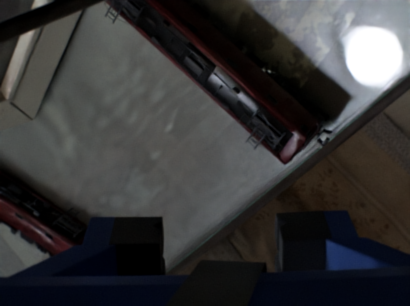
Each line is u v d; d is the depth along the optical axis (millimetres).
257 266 129
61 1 184
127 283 126
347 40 361
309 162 404
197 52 361
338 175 1349
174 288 124
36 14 177
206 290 114
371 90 365
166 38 367
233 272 125
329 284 124
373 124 1274
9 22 172
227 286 116
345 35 360
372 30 353
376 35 353
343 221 171
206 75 363
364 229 1372
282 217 175
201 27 366
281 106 358
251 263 131
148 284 126
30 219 479
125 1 368
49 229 474
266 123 356
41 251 488
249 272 125
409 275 126
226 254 1233
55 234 473
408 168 1278
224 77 361
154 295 122
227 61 360
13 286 125
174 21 362
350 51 362
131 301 121
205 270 126
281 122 355
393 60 353
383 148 1286
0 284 126
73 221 480
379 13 348
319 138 375
